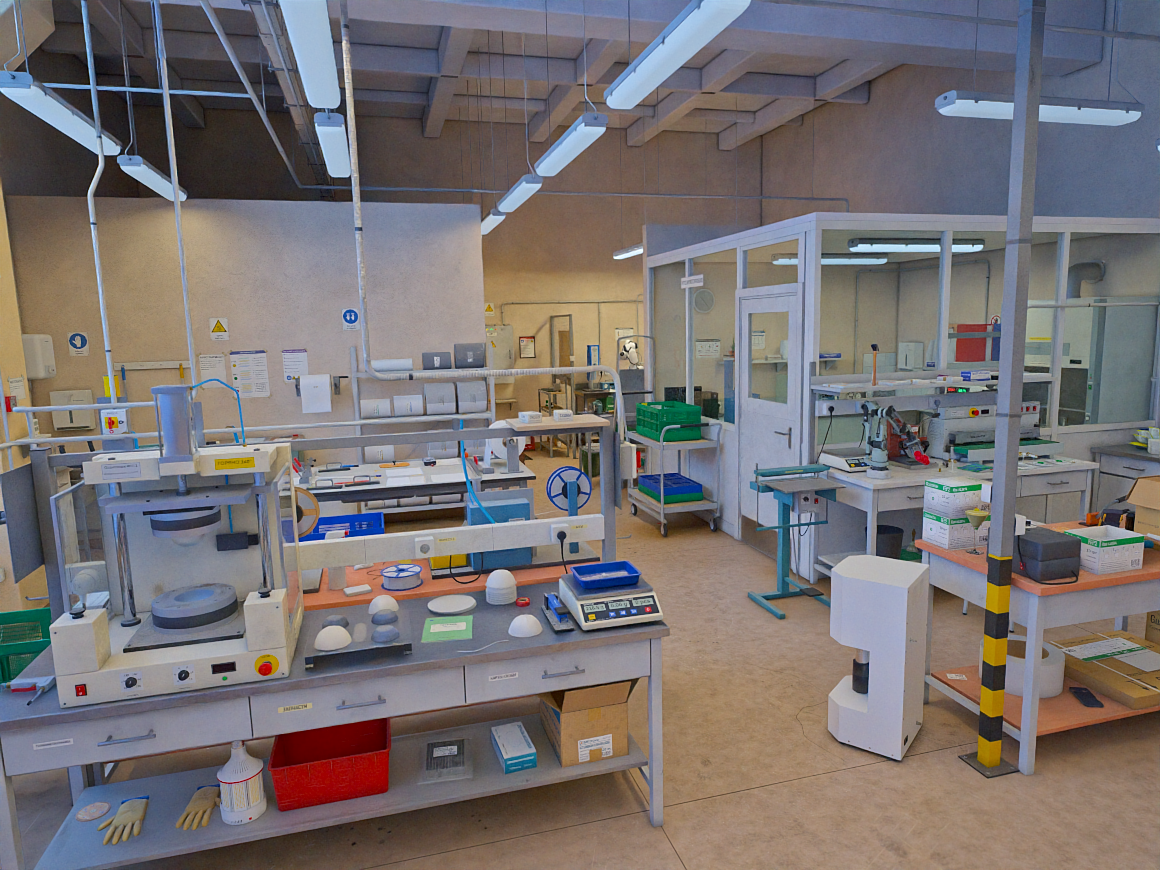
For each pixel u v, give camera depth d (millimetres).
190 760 3259
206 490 2490
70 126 3946
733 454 6365
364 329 2803
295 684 2299
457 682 2471
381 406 6738
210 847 2368
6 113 6154
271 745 3361
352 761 2542
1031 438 5291
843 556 5205
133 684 2179
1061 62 6322
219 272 6539
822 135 10227
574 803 2900
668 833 2717
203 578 2655
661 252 8078
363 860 2617
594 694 2678
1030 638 2941
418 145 10410
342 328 6876
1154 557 3183
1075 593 2965
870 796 2899
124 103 9258
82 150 7770
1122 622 3863
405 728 3477
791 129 10954
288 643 2356
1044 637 4287
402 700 2428
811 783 2989
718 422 6590
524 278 11054
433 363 6813
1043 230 5478
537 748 2856
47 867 2279
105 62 7970
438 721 3532
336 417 6965
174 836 2405
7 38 4389
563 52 8008
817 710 3547
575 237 11179
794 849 2618
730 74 8092
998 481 2907
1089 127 6470
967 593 3258
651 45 3068
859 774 3040
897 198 8862
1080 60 6283
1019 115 2710
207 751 3326
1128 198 6178
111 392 4246
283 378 6795
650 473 8345
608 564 2896
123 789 2662
